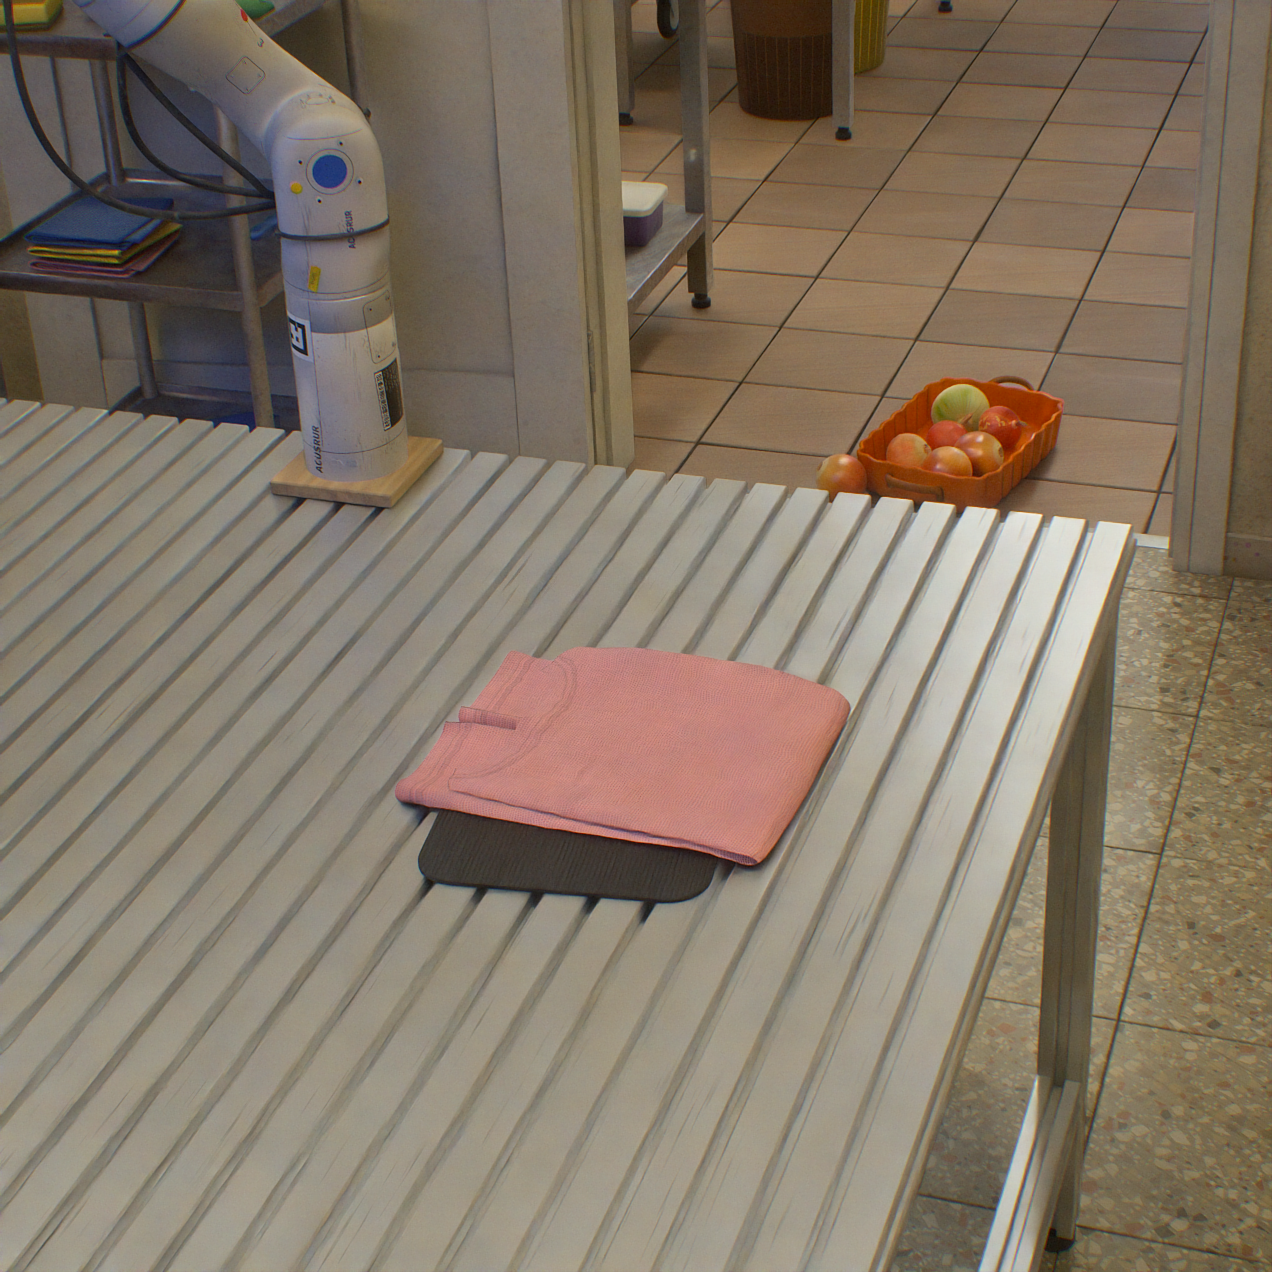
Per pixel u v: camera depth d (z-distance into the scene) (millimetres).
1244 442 3459
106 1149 1410
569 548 2048
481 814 1682
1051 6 6226
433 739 1780
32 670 1901
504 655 1883
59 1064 1474
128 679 1875
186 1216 1354
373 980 1533
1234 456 3474
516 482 2148
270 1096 1440
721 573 1985
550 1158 1383
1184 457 3487
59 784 1748
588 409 3732
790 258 4752
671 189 5129
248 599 1991
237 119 2029
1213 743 3174
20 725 1824
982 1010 2715
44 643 1930
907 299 4545
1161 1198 2445
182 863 1655
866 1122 1416
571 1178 1385
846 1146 1383
